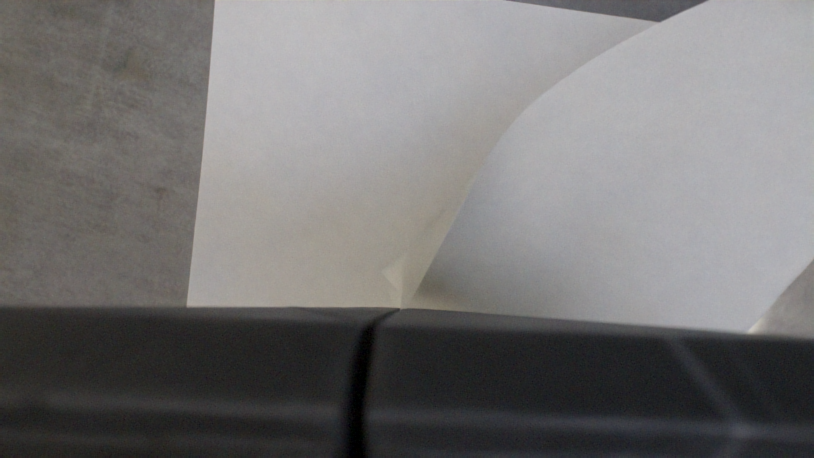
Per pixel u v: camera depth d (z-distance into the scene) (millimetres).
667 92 85
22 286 153
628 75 83
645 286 100
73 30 145
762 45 78
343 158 146
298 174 146
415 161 145
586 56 141
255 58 140
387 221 146
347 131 145
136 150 148
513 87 142
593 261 106
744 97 82
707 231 93
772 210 88
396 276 125
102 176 149
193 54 144
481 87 142
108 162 148
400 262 124
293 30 140
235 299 151
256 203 147
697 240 94
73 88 146
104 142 148
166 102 146
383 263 148
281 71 142
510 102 143
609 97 86
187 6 143
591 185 102
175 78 145
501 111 143
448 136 144
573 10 140
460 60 142
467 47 141
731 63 81
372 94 143
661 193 95
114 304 153
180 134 147
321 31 141
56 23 144
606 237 104
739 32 78
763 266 91
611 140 94
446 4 140
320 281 149
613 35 140
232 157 145
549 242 113
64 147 148
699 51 80
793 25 76
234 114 143
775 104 82
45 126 148
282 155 146
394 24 141
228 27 138
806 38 77
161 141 147
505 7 140
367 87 143
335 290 150
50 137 148
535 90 142
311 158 146
